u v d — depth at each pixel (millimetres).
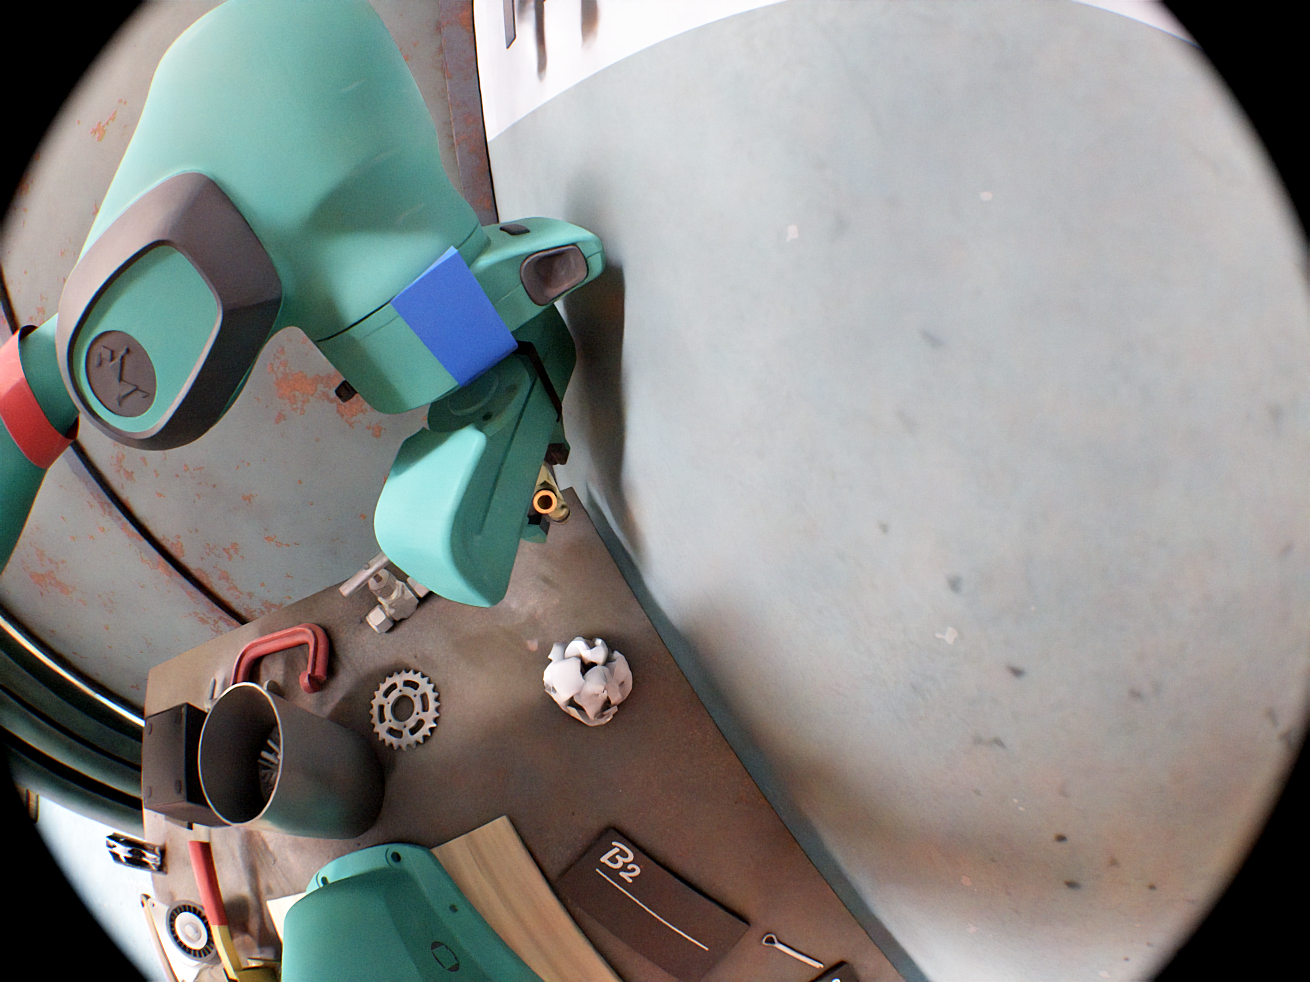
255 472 412
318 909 89
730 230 104
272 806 110
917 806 106
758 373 122
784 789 240
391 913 109
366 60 52
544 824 209
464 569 161
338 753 182
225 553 434
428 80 249
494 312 132
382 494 162
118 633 298
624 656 303
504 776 232
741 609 200
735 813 214
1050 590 54
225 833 131
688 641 320
